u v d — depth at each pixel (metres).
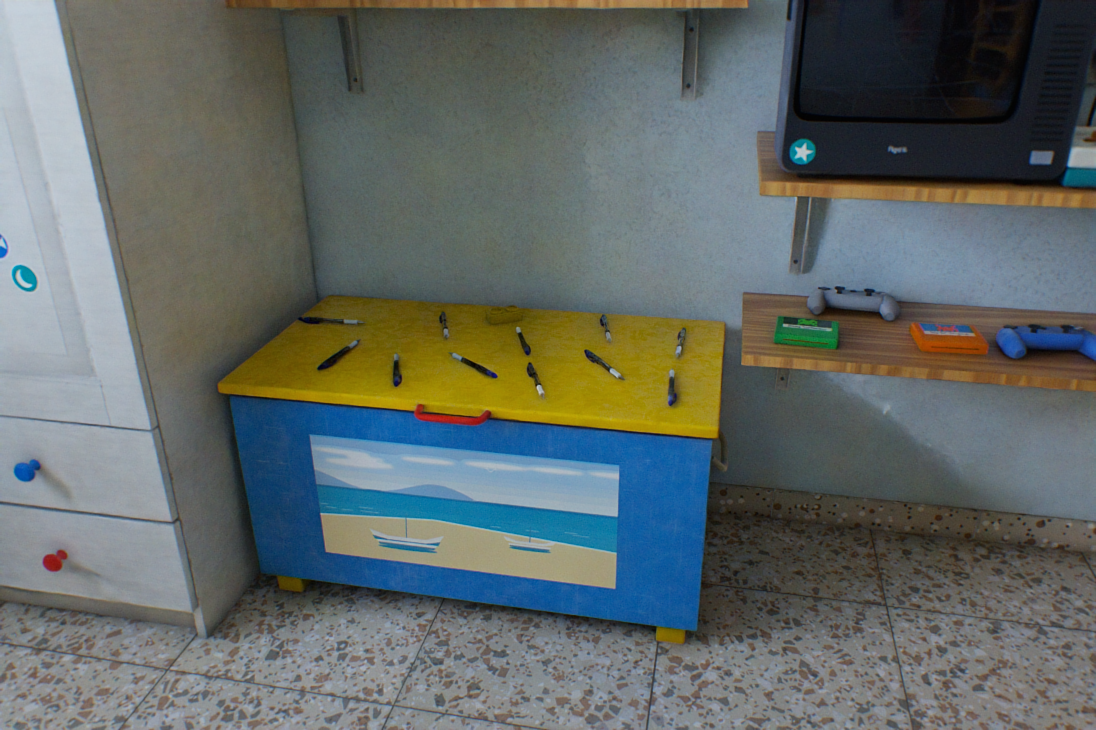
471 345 1.570
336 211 1.767
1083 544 1.725
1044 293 1.552
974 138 1.122
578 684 1.428
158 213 1.307
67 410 1.352
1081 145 1.115
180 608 1.484
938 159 1.140
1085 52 1.061
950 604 1.597
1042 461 1.682
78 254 1.228
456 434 1.399
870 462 1.756
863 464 1.761
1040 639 1.513
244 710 1.384
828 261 1.607
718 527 1.820
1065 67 1.071
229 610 1.595
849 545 1.761
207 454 1.485
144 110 1.258
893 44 1.094
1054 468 1.682
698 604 1.441
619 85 1.553
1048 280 1.542
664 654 1.488
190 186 1.379
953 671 1.447
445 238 1.743
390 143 1.685
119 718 1.372
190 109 1.364
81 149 1.158
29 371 1.345
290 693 1.416
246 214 1.547
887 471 1.757
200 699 1.406
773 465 1.803
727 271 1.653
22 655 1.499
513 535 1.459
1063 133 1.102
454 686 1.427
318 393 1.405
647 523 1.395
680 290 1.688
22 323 1.301
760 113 1.524
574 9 1.516
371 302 1.774
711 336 1.598
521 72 1.579
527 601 1.513
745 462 1.814
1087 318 1.524
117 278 1.233
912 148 1.140
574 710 1.379
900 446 1.729
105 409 1.336
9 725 1.361
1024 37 1.071
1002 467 1.703
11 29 1.109
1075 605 1.592
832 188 1.167
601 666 1.464
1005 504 1.734
